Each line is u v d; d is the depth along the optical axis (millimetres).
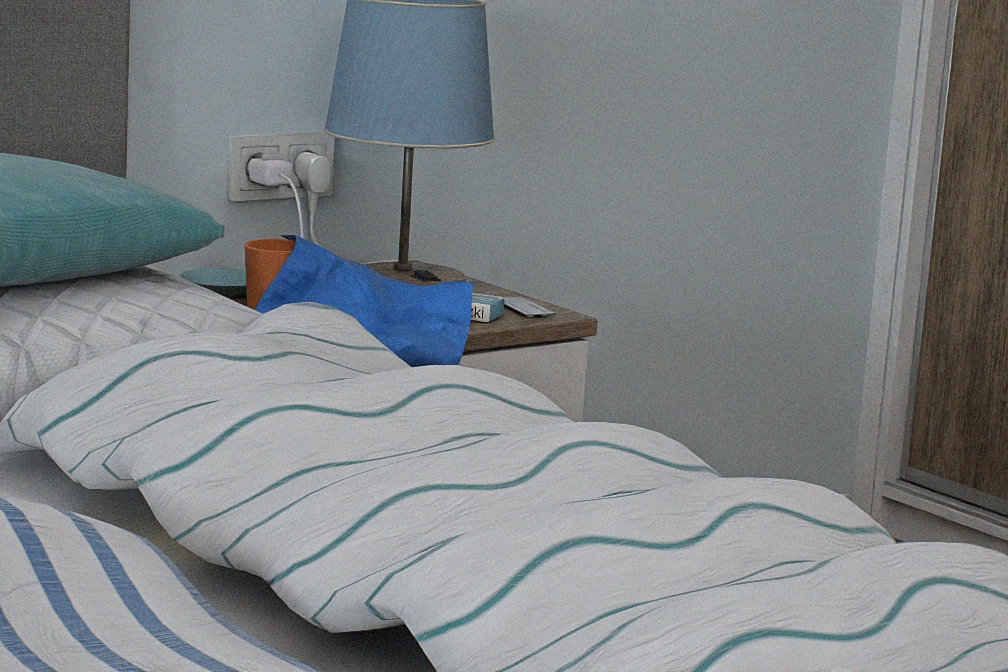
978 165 3370
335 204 2823
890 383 3502
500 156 2975
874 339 3517
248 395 1771
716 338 3312
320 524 1577
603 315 3157
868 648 1349
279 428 1730
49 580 1405
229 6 2662
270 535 1575
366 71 2599
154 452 1694
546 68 2991
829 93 3347
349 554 1548
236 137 2698
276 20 2707
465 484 1629
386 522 1580
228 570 1711
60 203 2044
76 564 1425
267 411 1741
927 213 3457
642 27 3083
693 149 3196
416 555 1464
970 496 3441
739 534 1535
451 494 1616
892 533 3556
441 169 2917
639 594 1447
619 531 1488
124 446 1720
